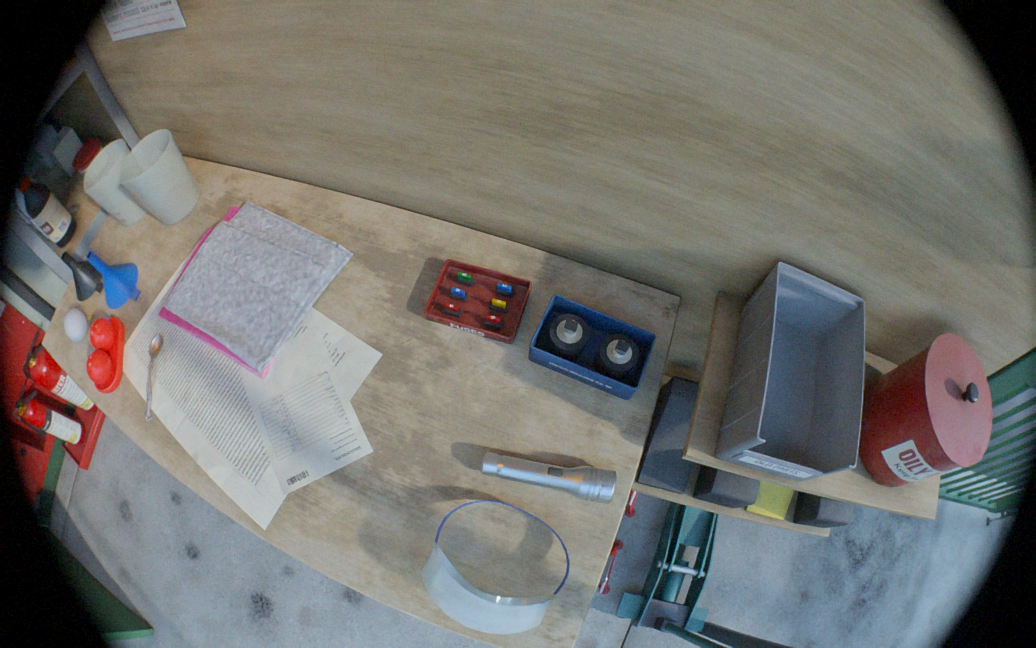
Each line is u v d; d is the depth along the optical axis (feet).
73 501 4.010
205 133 2.414
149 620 3.547
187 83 1.978
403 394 2.093
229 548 4.190
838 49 0.951
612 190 1.890
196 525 4.244
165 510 4.255
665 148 1.592
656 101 1.425
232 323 2.105
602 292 2.345
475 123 1.803
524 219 2.273
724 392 1.976
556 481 1.857
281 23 1.505
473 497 1.917
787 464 1.622
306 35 1.553
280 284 2.207
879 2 0.742
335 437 1.988
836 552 4.376
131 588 3.687
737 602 4.194
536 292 2.331
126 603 3.565
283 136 2.243
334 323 2.217
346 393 2.075
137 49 1.733
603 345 2.066
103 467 4.334
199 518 4.287
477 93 1.654
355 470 1.936
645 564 4.415
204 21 1.519
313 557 1.752
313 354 2.143
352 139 2.118
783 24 0.978
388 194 2.456
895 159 1.149
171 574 3.911
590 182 1.895
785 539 4.489
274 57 1.702
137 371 2.035
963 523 4.336
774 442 1.869
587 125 1.631
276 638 3.798
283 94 1.928
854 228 1.498
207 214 2.496
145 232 2.440
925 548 4.256
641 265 2.267
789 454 1.845
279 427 1.984
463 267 2.332
